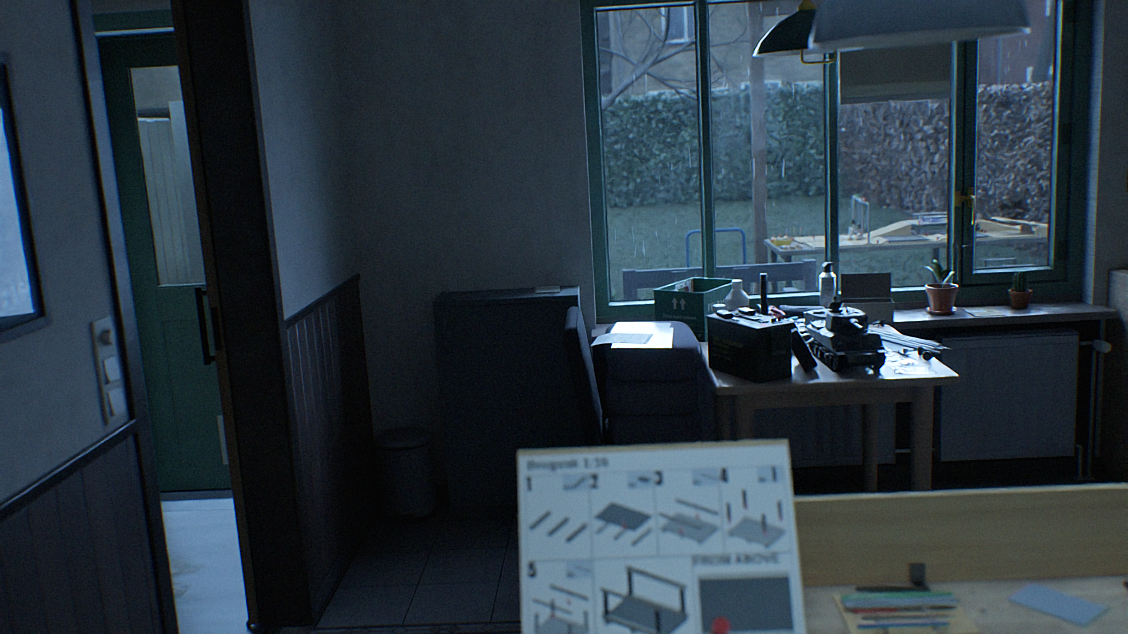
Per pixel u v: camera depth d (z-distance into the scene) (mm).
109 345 2161
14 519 1793
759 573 1523
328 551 3710
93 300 2119
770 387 3333
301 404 3477
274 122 3359
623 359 3534
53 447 1940
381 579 3781
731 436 4335
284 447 3330
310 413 3575
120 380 2201
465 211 4290
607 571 1538
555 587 1536
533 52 4154
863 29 1445
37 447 1886
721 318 3500
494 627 3369
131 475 2236
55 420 1952
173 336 4723
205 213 3201
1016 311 4225
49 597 1890
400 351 4419
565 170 4241
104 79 4499
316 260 3766
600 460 1588
